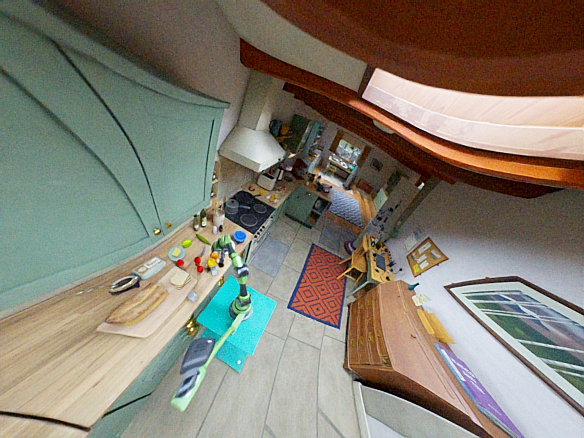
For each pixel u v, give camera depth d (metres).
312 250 3.073
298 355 1.504
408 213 2.619
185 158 0.632
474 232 1.433
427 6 0.263
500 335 1.125
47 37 0.329
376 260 2.330
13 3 0.298
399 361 1.148
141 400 0.942
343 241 3.692
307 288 2.355
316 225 3.779
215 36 0.745
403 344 1.207
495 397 1.104
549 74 0.278
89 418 0.608
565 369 1.006
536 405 1.034
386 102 0.759
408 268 1.969
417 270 1.775
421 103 0.720
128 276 0.786
